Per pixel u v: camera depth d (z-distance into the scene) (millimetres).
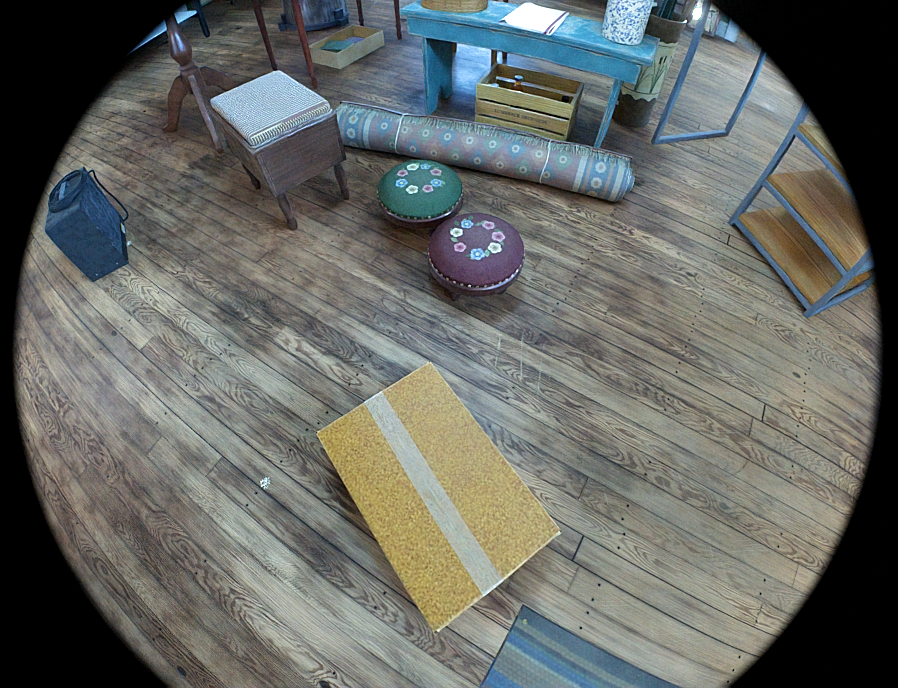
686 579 817
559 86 1580
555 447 978
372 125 1469
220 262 1296
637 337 1137
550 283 1237
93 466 942
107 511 885
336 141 1217
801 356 1101
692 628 763
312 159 1204
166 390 1058
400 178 1231
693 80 2007
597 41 1202
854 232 1044
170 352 1120
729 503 897
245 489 927
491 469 798
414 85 1884
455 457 809
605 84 1915
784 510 879
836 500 877
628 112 1651
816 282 1170
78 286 1263
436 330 1152
